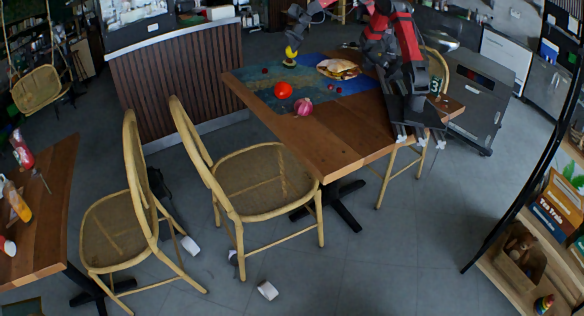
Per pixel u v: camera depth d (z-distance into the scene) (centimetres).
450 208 142.7
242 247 98.6
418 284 107.4
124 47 135.5
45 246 41.7
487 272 89.8
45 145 211.5
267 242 132.5
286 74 111.2
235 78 110.2
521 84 266.9
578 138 46.0
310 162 67.1
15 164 184.1
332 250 127.7
